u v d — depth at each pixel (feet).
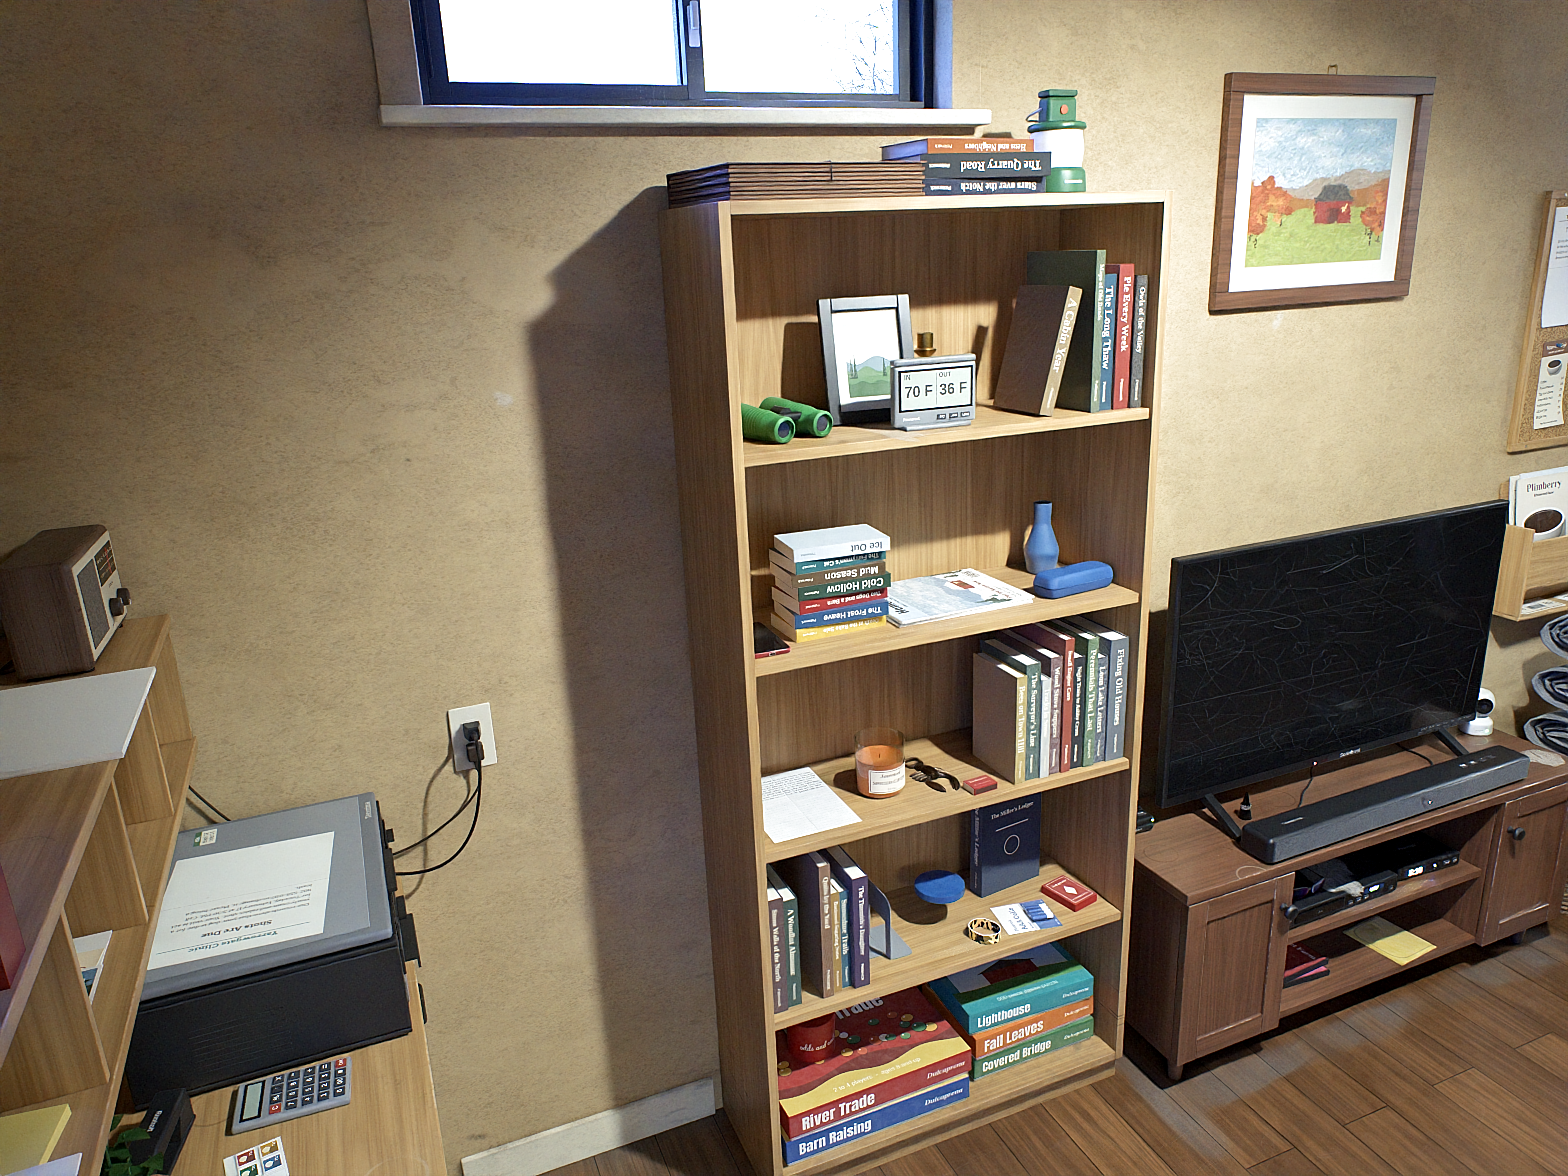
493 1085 6.856
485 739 6.228
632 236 5.839
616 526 6.223
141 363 5.112
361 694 5.907
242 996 4.500
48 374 4.981
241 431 5.349
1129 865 7.171
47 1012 3.075
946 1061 7.064
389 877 5.101
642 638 6.464
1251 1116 7.344
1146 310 6.194
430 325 5.561
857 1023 7.411
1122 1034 7.580
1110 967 7.505
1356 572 7.819
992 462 7.052
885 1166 7.070
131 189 4.923
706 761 6.630
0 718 4.104
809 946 6.659
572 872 6.685
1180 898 7.054
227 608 5.533
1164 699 7.473
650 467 6.211
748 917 6.310
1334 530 7.674
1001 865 7.523
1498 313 8.596
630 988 7.067
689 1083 7.440
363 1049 4.776
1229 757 7.801
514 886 6.557
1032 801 7.524
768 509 6.517
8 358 4.907
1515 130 8.158
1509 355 8.772
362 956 4.660
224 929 4.708
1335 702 8.096
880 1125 6.968
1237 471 7.956
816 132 6.084
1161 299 6.094
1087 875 7.590
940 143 5.584
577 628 6.290
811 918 6.547
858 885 6.448
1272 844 7.212
